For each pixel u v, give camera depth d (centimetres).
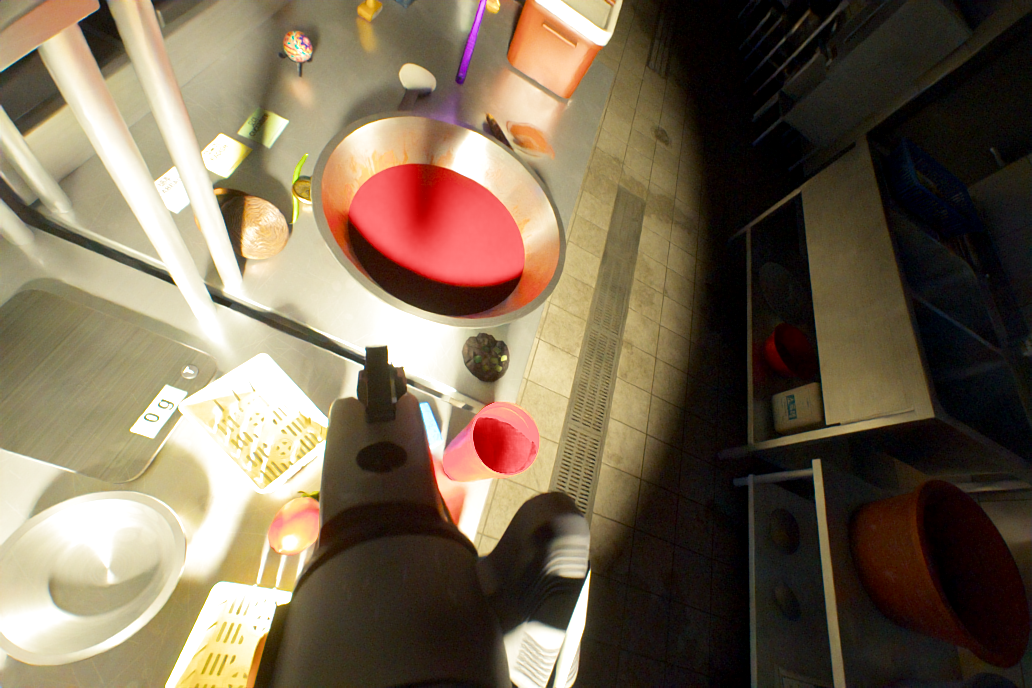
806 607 172.6
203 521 49.4
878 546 140.0
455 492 62.4
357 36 88.8
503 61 106.5
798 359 217.6
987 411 164.9
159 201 38.2
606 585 155.0
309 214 69.3
